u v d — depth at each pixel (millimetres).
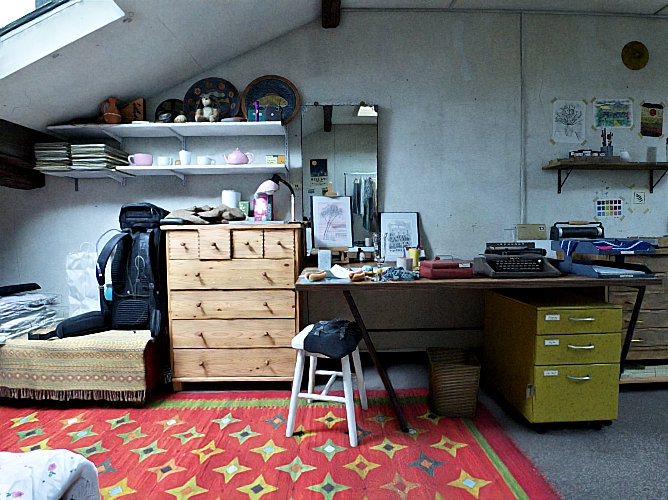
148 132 2259
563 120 2405
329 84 2378
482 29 2372
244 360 2048
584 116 2406
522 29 2364
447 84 2387
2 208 2389
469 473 1329
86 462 869
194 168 2155
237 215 2125
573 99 2401
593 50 2387
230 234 1999
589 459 1390
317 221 2266
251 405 1885
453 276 1527
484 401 1901
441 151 2407
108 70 1921
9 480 728
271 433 1619
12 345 1793
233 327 2035
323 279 1562
